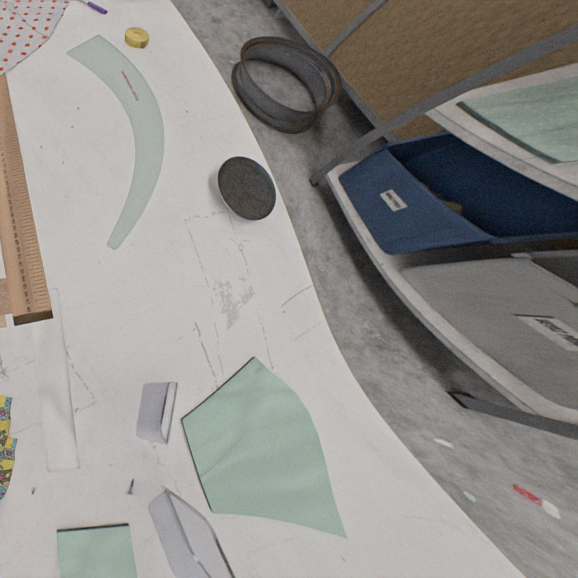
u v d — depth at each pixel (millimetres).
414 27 1268
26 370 440
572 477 1029
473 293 998
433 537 345
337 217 1344
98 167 538
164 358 431
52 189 530
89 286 474
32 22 670
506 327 979
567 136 873
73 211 515
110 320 456
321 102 1468
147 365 430
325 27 1529
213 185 514
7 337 457
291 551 338
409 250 1088
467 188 1161
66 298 471
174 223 497
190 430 383
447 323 1056
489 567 341
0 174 538
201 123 557
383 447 366
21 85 609
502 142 889
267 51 1626
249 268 462
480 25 1164
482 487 1011
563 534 991
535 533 988
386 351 1131
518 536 984
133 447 390
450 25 1206
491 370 1010
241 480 353
